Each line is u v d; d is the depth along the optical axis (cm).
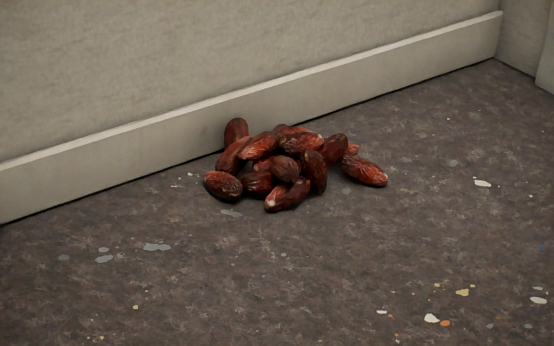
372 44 116.4
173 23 97.8
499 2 127.6
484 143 113.5
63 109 94.2
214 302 88.4
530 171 109.6
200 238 95.5
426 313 89.5
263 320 87.1
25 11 87.5
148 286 89.4
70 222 95.8
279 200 99.0
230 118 106.3
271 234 96.9
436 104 119.6
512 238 99.5
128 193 100.3
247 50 105.1
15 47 88.4
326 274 92.7
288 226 98.1
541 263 96.7
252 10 103.3
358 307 89.4
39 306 86.1
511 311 90.7
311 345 85.1
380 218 100.4
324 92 113.4
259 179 100.2
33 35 89.0
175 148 103.3
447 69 125.2
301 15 107.7
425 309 90.0
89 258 91.8
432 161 109.6
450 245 97.8
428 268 94.7
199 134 104.5
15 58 88.8
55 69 91.8
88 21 91.9
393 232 98.7
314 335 86.1
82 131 96.5
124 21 94.3
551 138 115.5
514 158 111.4
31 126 92.8
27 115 92.0
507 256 97.1
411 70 121.1
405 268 94.4
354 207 101.5
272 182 100.7
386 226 99.4
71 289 88.2
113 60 95.3
